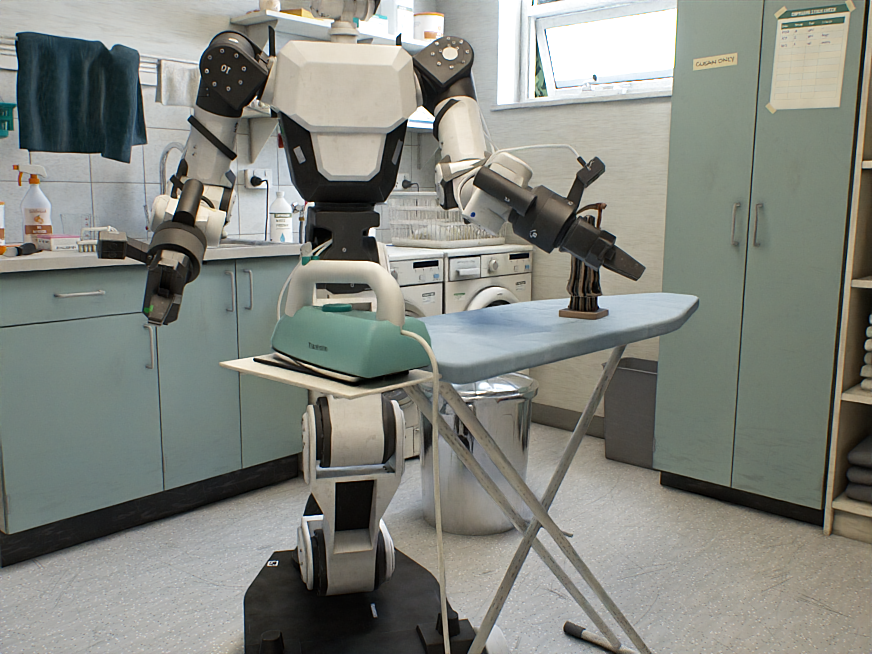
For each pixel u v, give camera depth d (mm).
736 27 2677
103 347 2483
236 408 2862
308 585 1777
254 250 2811
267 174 3420
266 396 2950
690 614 2164
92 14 2859
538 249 3837
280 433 3016
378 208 3955
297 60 1527
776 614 2168
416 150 4100
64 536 2533
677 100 2839
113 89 2493
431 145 4049
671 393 2981
